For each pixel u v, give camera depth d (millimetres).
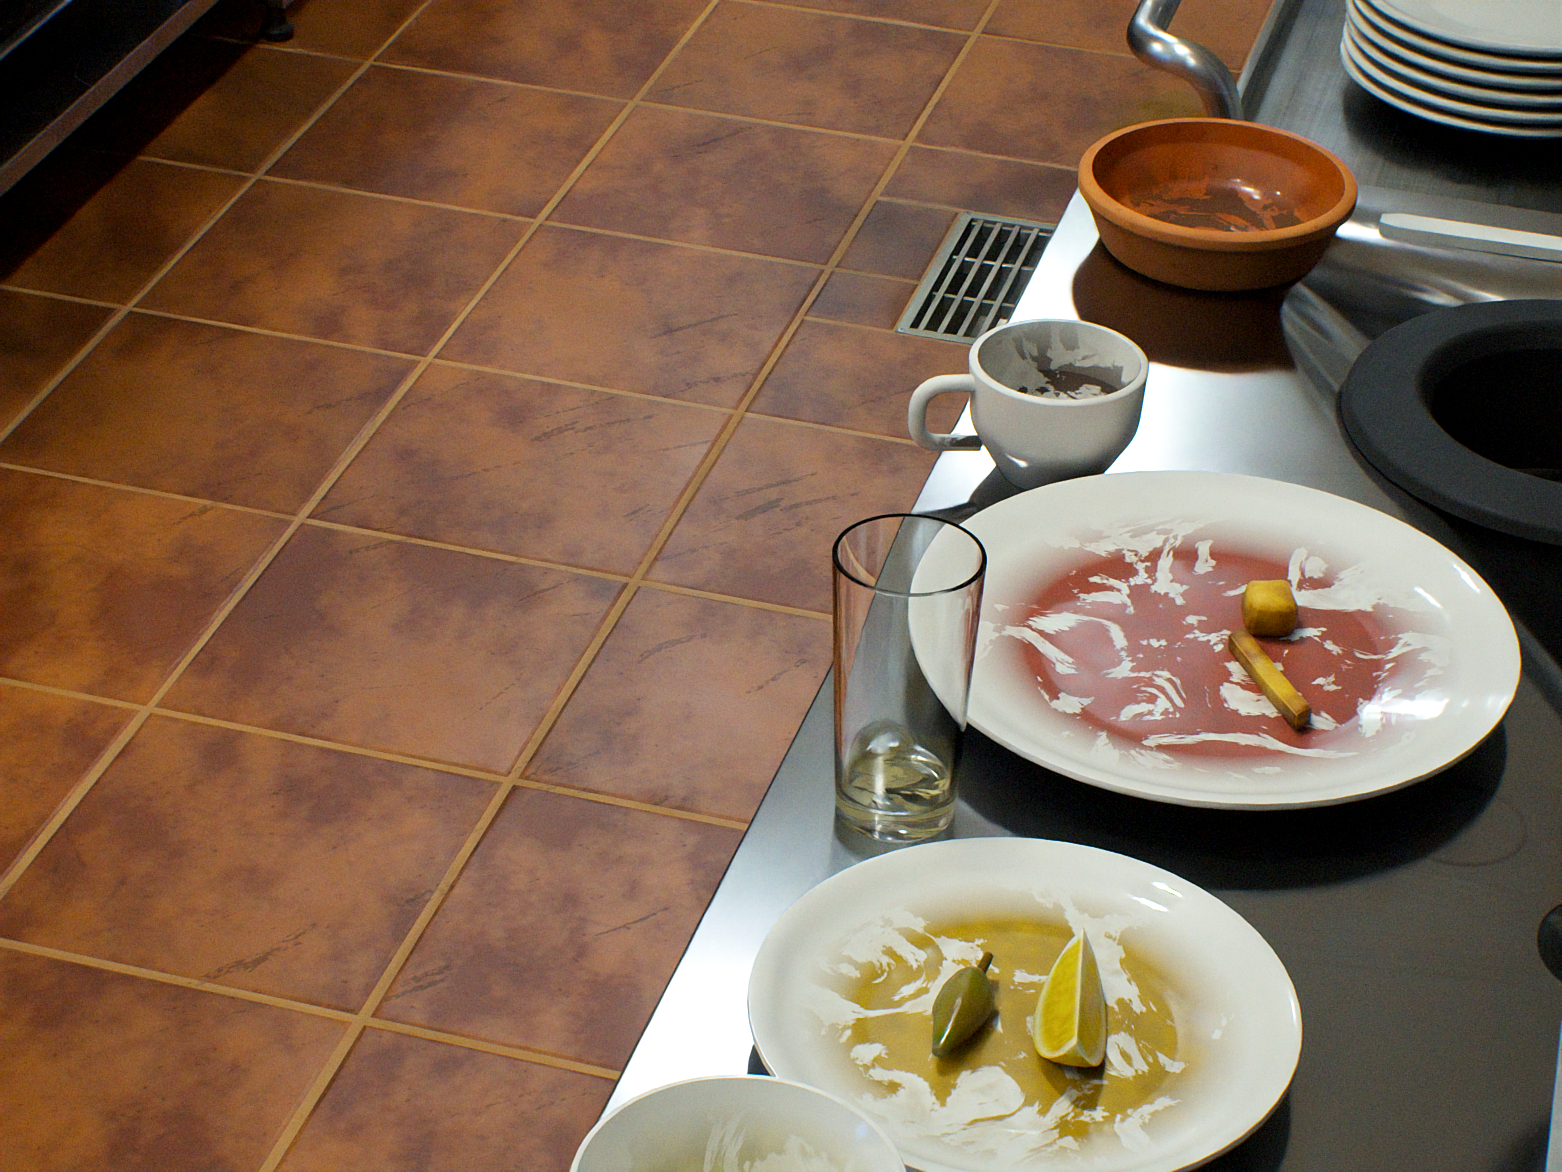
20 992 2712
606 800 2950
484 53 4230
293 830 2899
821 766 1487
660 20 4330
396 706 3056
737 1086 1217
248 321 3641
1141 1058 1317
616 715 3054
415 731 3024
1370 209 1956
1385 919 1410
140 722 3026
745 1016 1346
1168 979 1355
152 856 2863
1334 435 1740
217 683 3077
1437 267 1898
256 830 2897
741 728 3043
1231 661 1547
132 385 3519
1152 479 1653
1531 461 1856
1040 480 1672
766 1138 1217
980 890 1395
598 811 2934
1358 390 1759
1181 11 4402
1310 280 1881
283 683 3080
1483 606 1569
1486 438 1840
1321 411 1760
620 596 3218
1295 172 1935
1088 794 1476
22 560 3237
